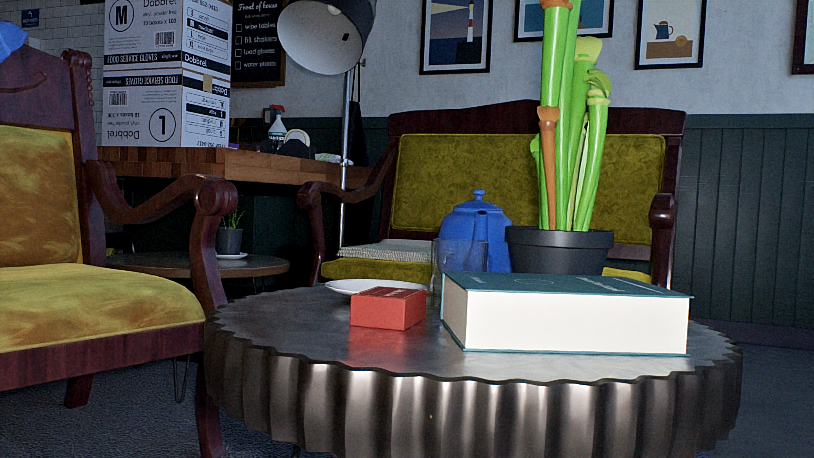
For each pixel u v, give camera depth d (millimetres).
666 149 2323
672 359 667
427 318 838
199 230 1534
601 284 751
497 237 1027
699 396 609
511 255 939
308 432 590
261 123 4331
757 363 2855
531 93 3655
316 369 587
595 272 900
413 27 3911
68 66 1808
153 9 2233
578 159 978
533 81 3648
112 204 1721
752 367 2776
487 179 2530
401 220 2652
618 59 3474
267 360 628
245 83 4359
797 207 3179
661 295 677
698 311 3362
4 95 1659
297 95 4230
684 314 684
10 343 1165
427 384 557
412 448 563
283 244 4166
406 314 755
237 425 1777
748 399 2291
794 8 3159
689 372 612
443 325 795
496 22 3718
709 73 3309
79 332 1269
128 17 2278
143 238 4209
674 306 683
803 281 3179
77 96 1810
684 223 3374
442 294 826
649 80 3418
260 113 4343
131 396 1984
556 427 555
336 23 2504
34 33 5118
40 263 1678
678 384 603
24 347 1179
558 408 555
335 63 2389
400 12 3940
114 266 1945
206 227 1532
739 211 3276
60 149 1745
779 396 2347
